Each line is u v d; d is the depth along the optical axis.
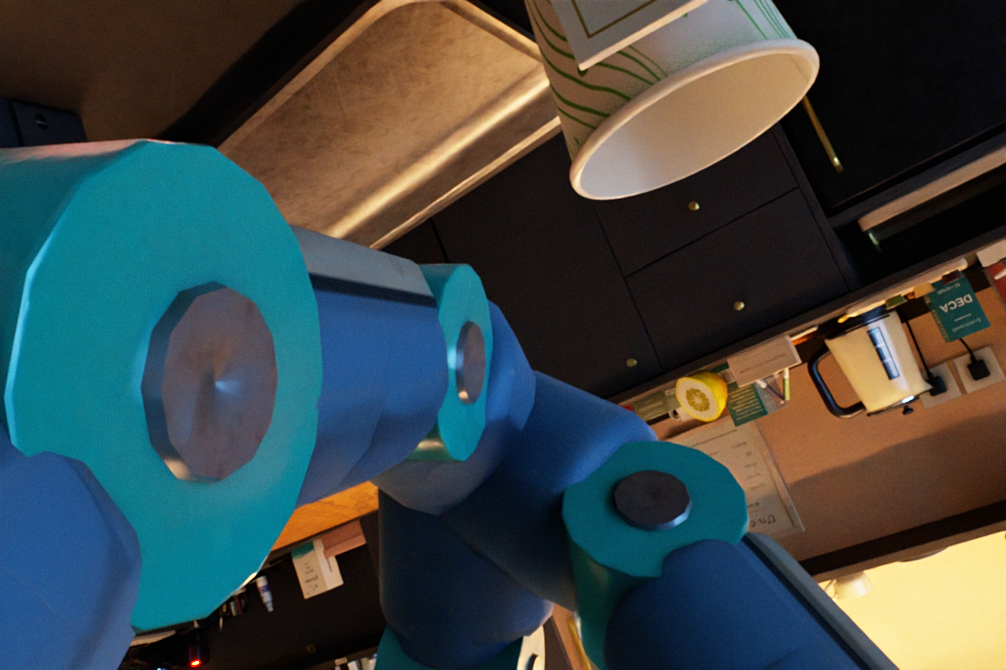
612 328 1.648
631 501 0.055
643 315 1.613
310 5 0.279
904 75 1.367
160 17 0.257
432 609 0.067
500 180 1.779
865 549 1.774
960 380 1.745
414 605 0.068
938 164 1.342
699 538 0.052
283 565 2.682
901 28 1.368
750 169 1.501
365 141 0.378
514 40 0.311
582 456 0.058
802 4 1.449
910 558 1.679
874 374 1.589
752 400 1.637
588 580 0.054
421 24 0.308
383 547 0.071
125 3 0.245
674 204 1.576
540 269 1.732
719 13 0.202
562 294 1.706
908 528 1.803
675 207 1.575
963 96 1.323
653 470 0.057
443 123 0.391
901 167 1.373
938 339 1.765
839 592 1.763
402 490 0.059
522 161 1.750
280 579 2.798
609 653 0.052
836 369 1.874
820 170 1.440
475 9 0.282
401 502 0.066
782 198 1.473
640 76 0.203
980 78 1.309
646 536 0.053
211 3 0.260
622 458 0.059
